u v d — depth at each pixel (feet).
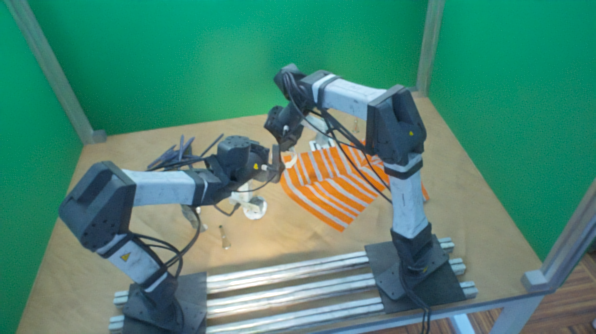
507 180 3.784
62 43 4.268
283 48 4.688
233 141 2.914
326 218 3.944
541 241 3.418
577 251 2.944
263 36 4.554
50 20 4.096
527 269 3.425
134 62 4.528
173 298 3.012
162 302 2.918
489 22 3.692
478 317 5.773
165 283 2.889
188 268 3.634
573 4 2.706
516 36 3.344
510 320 3.739
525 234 3.629
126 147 4.939
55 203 4.164
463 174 4.272
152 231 3.966
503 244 3.618
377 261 3.431
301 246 3.734
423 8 4.618
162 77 4.701
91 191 2.311
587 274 6.150
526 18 3.189
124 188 2.223
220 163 2.909
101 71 4.539
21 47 3.967
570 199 3.007
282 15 4.426
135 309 3.207
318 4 4.405
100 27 4.218
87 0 4.024
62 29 4.173
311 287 3.316
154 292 2.847
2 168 3.420
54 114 4.410
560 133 3.008
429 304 3.127
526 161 3.460
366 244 3.707
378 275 3.335
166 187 2.534
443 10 4.528
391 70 5.108
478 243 3.642
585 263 6.287
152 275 2.749
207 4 4.227
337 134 4.877
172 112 5.035
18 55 3.896
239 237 3.851
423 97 5.324
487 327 5.662
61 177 4.360
